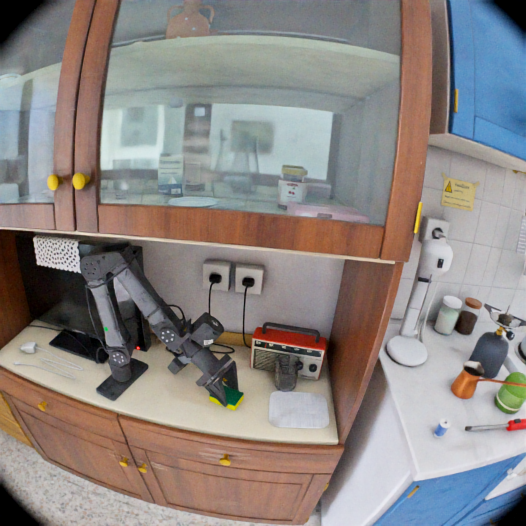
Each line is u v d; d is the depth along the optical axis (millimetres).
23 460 923
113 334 719
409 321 820
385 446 619
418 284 780
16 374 704
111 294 701
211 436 681
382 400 714
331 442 680
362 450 765
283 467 700
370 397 809
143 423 681
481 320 971
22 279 860
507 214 824
